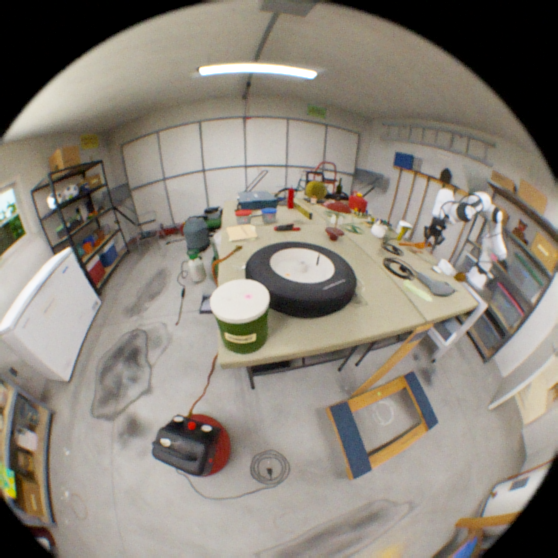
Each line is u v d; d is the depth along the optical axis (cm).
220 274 69.8
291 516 58.1
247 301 39.0
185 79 72.3
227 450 73.5
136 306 163.9
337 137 231.7
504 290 75.9
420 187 180.4
